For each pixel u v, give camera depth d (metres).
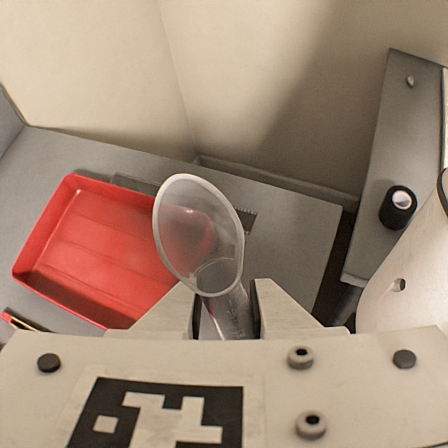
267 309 0.133
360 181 1.333
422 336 0.087
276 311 0.131
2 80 0.582
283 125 1.247
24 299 0.489
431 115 0.694
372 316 0.222
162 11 0.981
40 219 0.492
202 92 1.252
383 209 0.574
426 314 0.178
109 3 0.773
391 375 0.075
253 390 0.074
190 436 0.062
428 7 0.655
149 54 1.024
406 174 0.633
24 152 0.625
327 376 0.077
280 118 1.223
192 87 1.247
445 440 0.054
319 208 0.507
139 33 0.938
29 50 0.615
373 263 0.566
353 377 0.076
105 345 0.088
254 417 0.066
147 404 0.070
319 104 1.097
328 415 0.066
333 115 1.112
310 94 1.076
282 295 0.145
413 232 0.202
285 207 0.513
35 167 0.602
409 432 0.058
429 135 0.670
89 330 0.460
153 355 0.085
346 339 0.090
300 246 0.485
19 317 0.477
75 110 0.820
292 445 0.059
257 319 0.135
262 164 1.492
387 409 0.065
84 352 0.085
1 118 0.594
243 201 0.524
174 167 0.564
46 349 0.085
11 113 0.614
